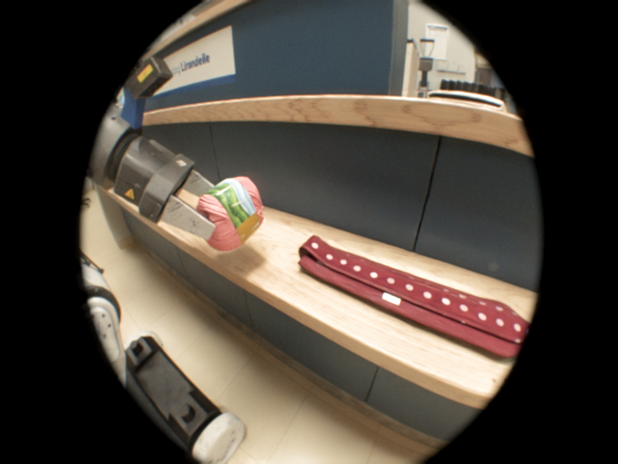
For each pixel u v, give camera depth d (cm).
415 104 24.6
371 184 35.2
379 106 27.0
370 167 34.1
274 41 33.3
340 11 26.3
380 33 25.2
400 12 25.9
